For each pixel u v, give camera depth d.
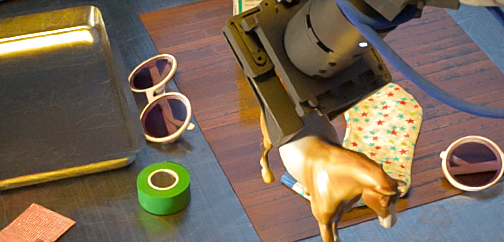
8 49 1.414
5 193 1.219
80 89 1.352
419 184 1.218
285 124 0.901
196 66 1.381
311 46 0.854
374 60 0.914
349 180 0.904
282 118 0.902
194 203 1.203
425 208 1.192
